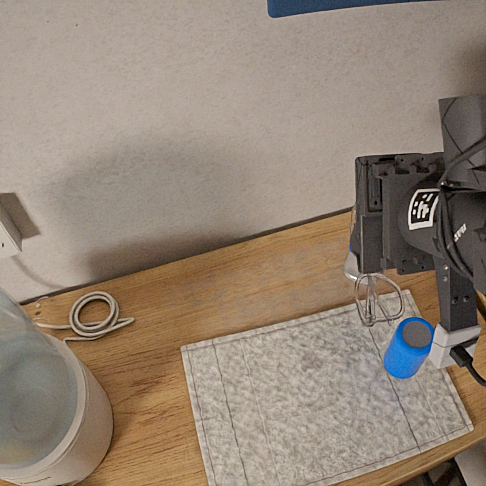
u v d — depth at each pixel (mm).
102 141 516
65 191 555
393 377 571
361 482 497
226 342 619
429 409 540
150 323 648
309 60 514
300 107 567
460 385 558
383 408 547
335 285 668
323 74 536
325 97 566
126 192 590
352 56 525
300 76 529
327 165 669
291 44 489
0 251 550
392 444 518
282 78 524
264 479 505
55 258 643
